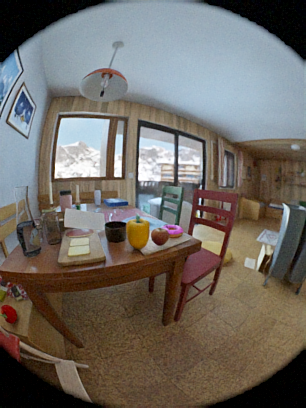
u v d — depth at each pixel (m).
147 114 1.906
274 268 0.819
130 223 0.412
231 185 3.567
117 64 0.809
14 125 0.473
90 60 0.633
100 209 1.070
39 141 1.153
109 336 0.513
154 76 1.089
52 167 1.431
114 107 1.617
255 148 3.203
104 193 1.784
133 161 1.962
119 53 0.628
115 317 0.698
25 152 0.833
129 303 0.865
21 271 0.195
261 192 4.463
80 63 0.627
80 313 0.651
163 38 0.437
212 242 1.765
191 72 0.941
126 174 1.949
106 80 0.601
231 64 0.604
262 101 1.018
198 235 2.389
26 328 0.130
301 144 1.504
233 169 3.541
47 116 1.134
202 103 1.634
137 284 1.118
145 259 0.387
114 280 0.414
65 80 0.825
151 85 1.290
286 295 0.560
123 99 1.629
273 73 0.379
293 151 2.137
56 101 1.126
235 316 0.617
